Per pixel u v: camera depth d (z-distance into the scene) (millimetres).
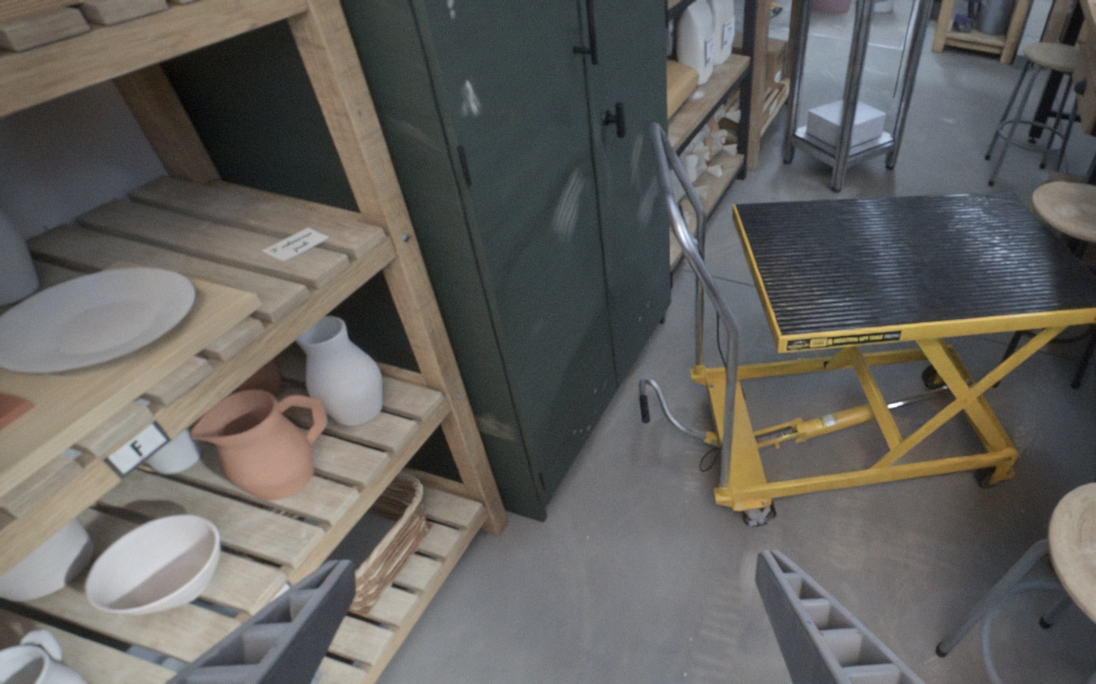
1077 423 1967
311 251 923
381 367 1274
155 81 961
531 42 1052
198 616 892
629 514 1634
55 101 895
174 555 928
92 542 957
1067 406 2017
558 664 1361
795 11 3189
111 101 955
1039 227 1532
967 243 1460
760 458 1790
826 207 1526
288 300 848
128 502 1007
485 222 1049
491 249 1082
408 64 878
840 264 1365
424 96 904
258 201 1003
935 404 1984
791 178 2925
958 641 1457
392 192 976
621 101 1418
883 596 1524
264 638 120
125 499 1010
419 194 1022
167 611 894
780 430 1867
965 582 1564
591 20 1135
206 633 877
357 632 1231
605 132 1380
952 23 4249
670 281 2049
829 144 2851
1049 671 1422
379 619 1257
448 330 1219
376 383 1121
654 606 1467
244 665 110
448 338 1235
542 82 1110
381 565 1238
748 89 2611
